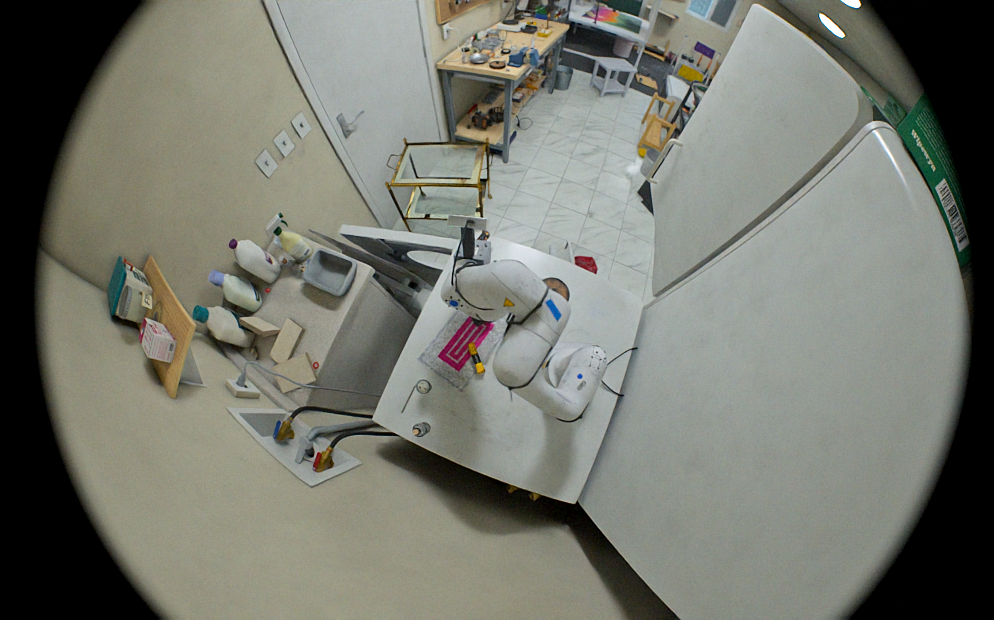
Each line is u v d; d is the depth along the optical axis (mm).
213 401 456
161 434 206
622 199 2252
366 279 991
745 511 221
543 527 761
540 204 2194
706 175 588
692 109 2057
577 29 3713
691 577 221
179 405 320
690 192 672
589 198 2235
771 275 365
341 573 254
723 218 544
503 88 2324
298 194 1088
